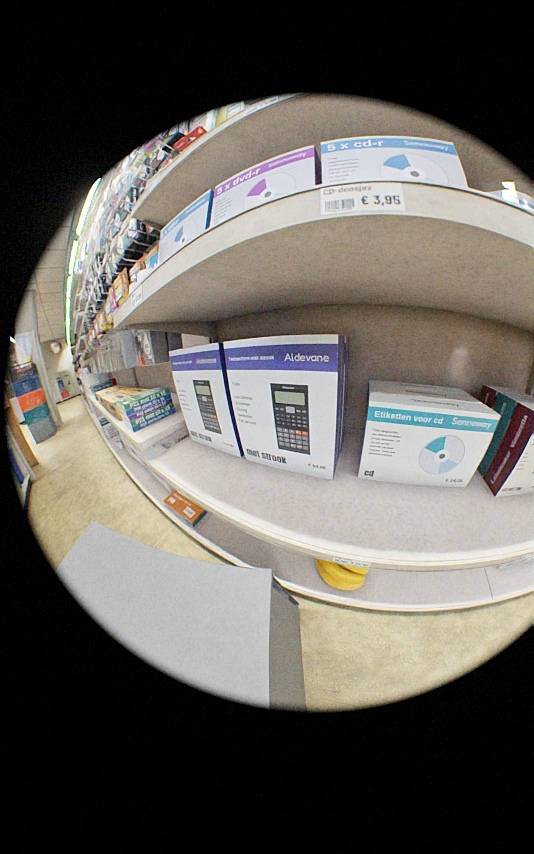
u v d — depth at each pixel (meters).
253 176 0.089
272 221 0.081
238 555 0.396
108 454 0.896
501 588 0.161
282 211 0.076
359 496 0.273
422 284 0.181
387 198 0.057
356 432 0.486
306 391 0.261
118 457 0.715
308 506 0.257
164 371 0.687
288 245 0.113
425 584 0.277
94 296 0.407
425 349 0.351
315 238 0.103
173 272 0.118
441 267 0.120
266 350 0.254
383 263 0.141
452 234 0.066
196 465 0.333
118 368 0.453
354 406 0.460
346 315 0.380
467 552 0.136
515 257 0.054
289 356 0.247
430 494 0.254
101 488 0.573
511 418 0.206
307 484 0.305
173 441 0.620
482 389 0.305
